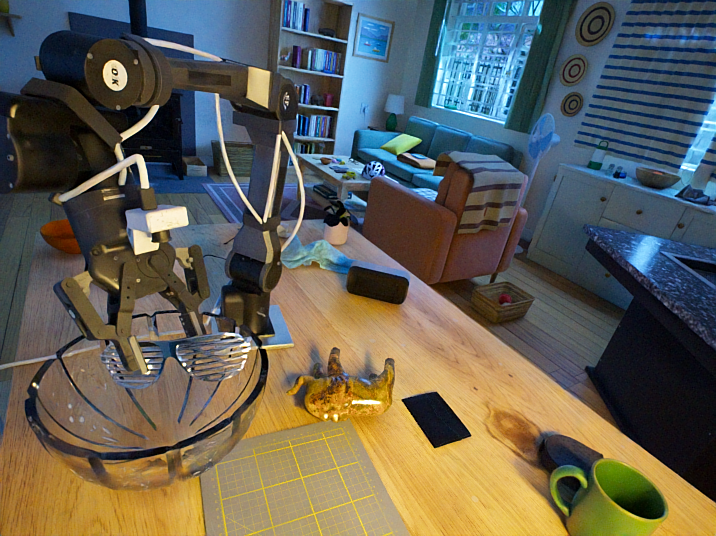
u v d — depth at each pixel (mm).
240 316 734
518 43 4011
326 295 948
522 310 2569
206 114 4307
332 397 597
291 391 616
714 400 1416
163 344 393
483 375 776
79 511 447
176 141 3734
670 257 1764
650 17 2871
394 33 4951
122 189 366
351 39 4720
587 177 3044
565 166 3164
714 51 2606
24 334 675
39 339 670
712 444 1406
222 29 4028
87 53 325
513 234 2676
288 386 668
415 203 2454
